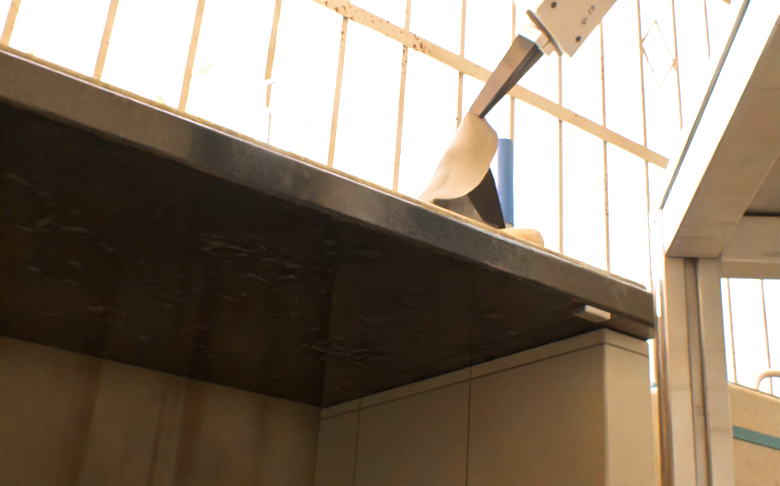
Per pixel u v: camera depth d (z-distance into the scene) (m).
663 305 0.649
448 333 0.868
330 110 1.400
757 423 0.903
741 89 0.468
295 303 0.819
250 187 0.616
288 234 0.681
